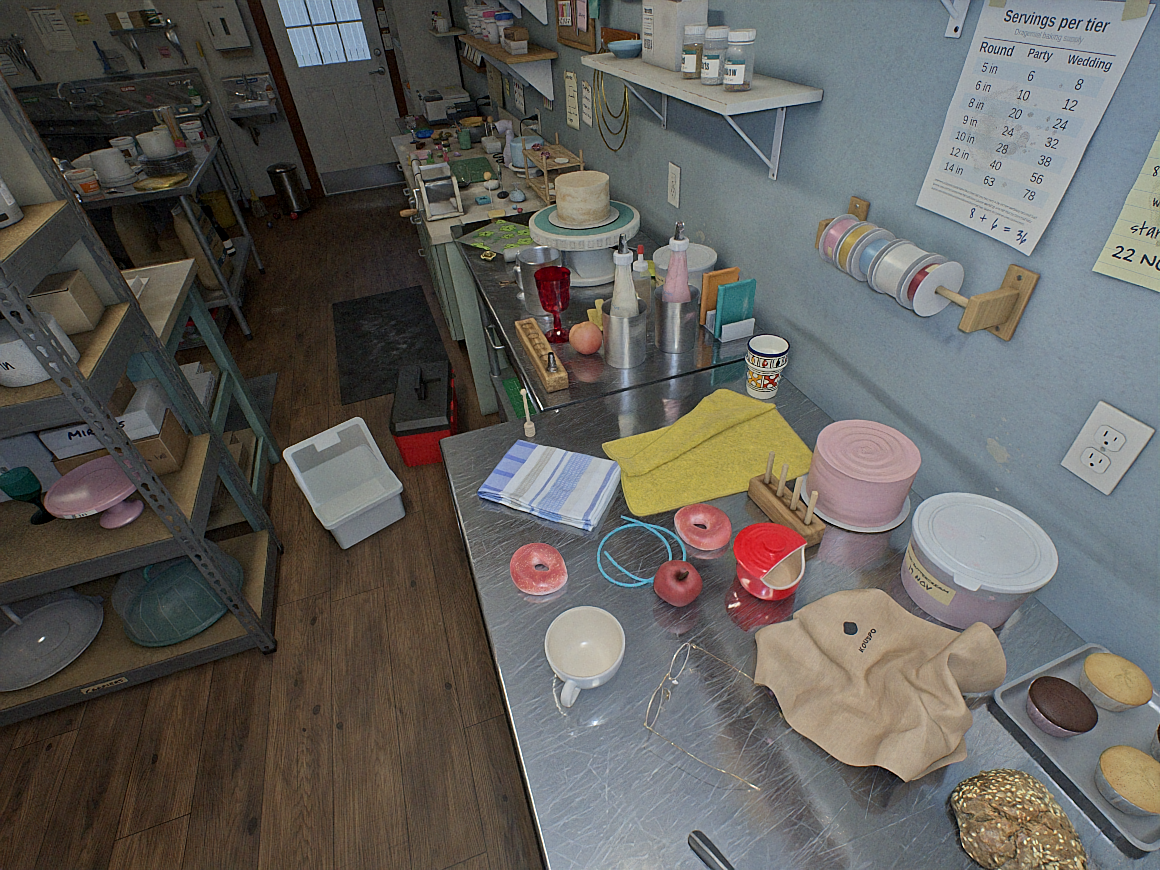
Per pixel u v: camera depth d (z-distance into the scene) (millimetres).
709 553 936
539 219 1695
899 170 986
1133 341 725
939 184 915
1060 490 863
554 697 771
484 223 2162
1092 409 791
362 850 1448
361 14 4945
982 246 880
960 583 736
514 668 806
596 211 1615
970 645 696
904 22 907
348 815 1510
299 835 1482
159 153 3080
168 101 4826
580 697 769
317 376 3156
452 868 1408
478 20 2963
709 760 700
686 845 636
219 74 4867
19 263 1143
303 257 4486
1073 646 780
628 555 943
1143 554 777
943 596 789
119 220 3436
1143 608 795
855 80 1024
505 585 913
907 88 932
